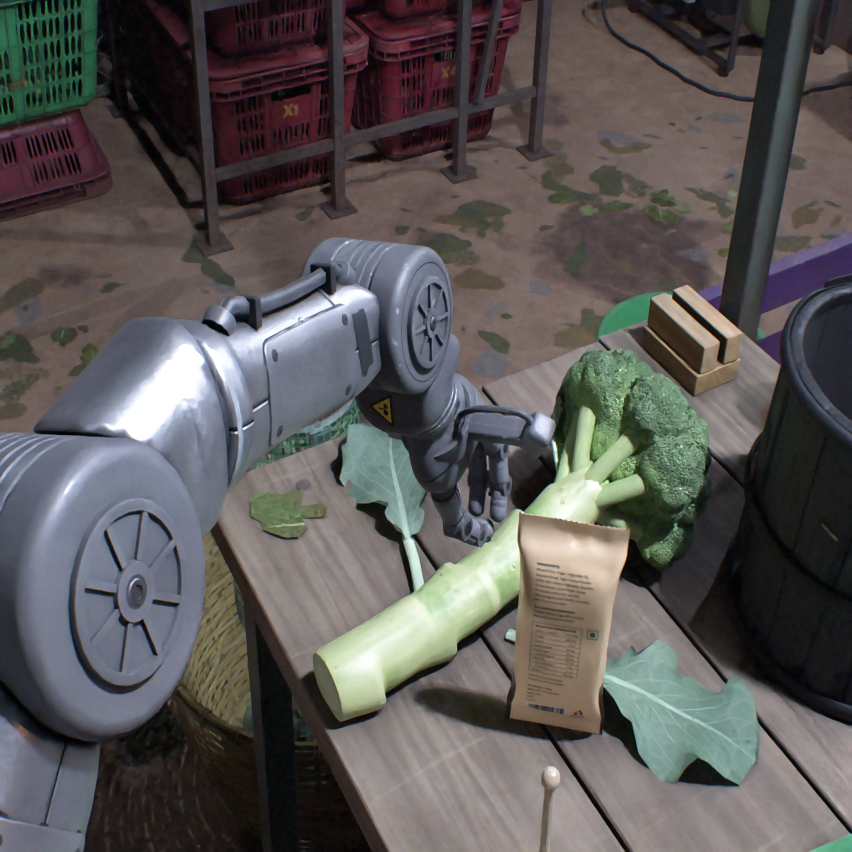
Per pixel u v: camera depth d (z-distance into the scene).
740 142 3.480
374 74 3.215
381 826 0.842
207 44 3.007
